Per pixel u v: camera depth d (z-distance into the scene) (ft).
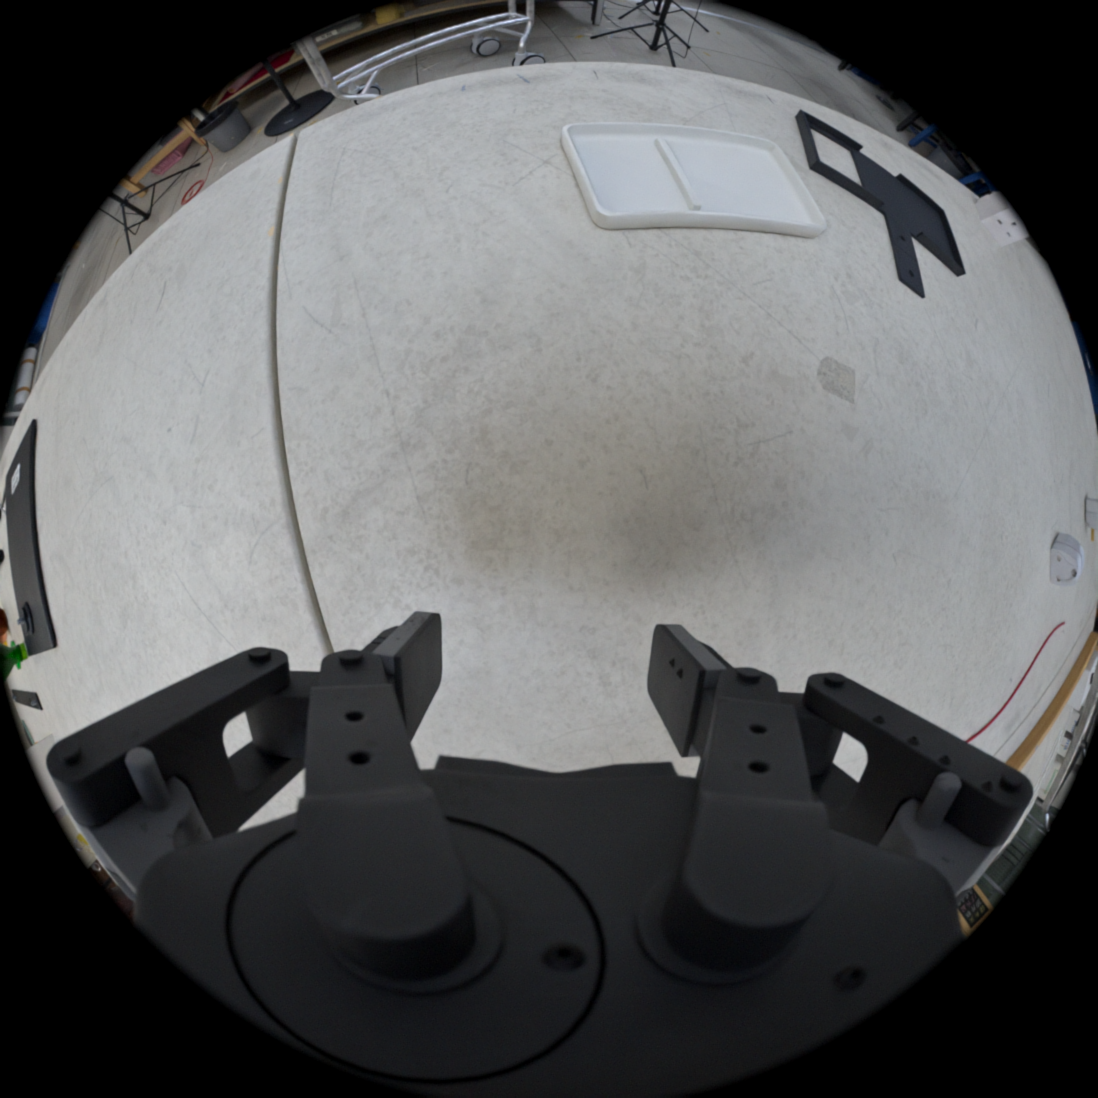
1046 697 0.754
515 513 0.583
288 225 0.500
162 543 0.564
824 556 0.606
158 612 0.580
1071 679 0.720
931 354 0.566
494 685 0.612
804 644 0.624
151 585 0.573
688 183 0.488
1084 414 0.596
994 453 0.598
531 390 0.563
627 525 0.590
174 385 0.527
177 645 0.589
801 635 0.621
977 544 0.622
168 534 0.563
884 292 0.549
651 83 0.470
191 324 0.513
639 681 0.619
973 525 0.616
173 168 2.098
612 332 0.556
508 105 0.480
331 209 0.503
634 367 0.563
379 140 0.480
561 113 0.488
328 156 0.477
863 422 0.581
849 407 0.578
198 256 0.487
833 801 0.185
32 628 0.514
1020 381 0.575
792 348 0.564
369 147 0.482
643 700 0.623
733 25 1.980
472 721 0.619
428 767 0.628
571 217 0.528
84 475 0.528
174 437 0.541
